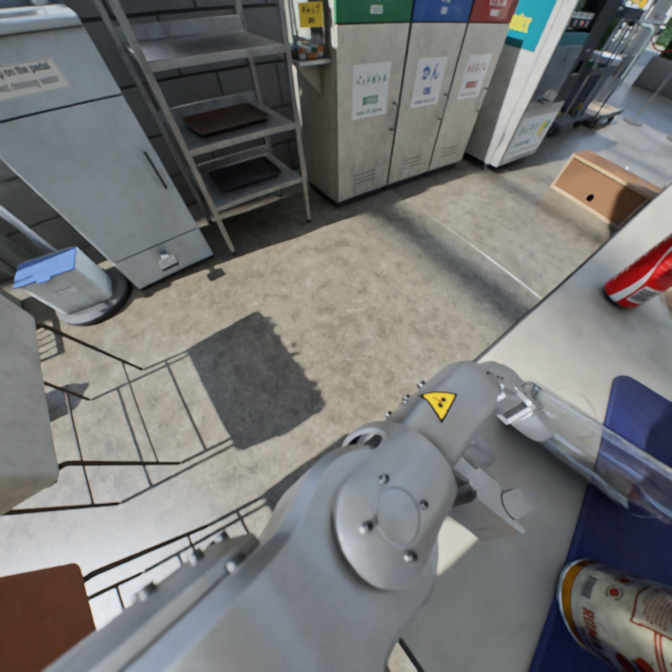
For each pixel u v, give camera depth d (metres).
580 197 1.757
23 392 0.480
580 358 0.285
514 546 0.196
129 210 0.908
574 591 0.166
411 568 0.059
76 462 0.499
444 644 0.166
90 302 1.062
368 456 0.082
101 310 1.080
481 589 0.182
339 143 1.197
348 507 0.063
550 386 0.266
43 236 1.183
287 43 0.786
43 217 1.134
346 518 0.061
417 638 0.167
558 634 0.166
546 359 0.282
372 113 1.169
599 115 2.628
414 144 1.480
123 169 0.807
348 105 1.074
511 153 1.812
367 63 0.979
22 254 1.103
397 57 1.025
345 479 0.072
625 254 0.389
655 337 0.307
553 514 0.207
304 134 1.357
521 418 0.164
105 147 0.738
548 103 1.608
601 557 0.189
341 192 1.448
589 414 0.252
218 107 1.065
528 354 0.284
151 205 0.943
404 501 0.068
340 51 0.892
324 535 0.059
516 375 0.270
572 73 1.489
